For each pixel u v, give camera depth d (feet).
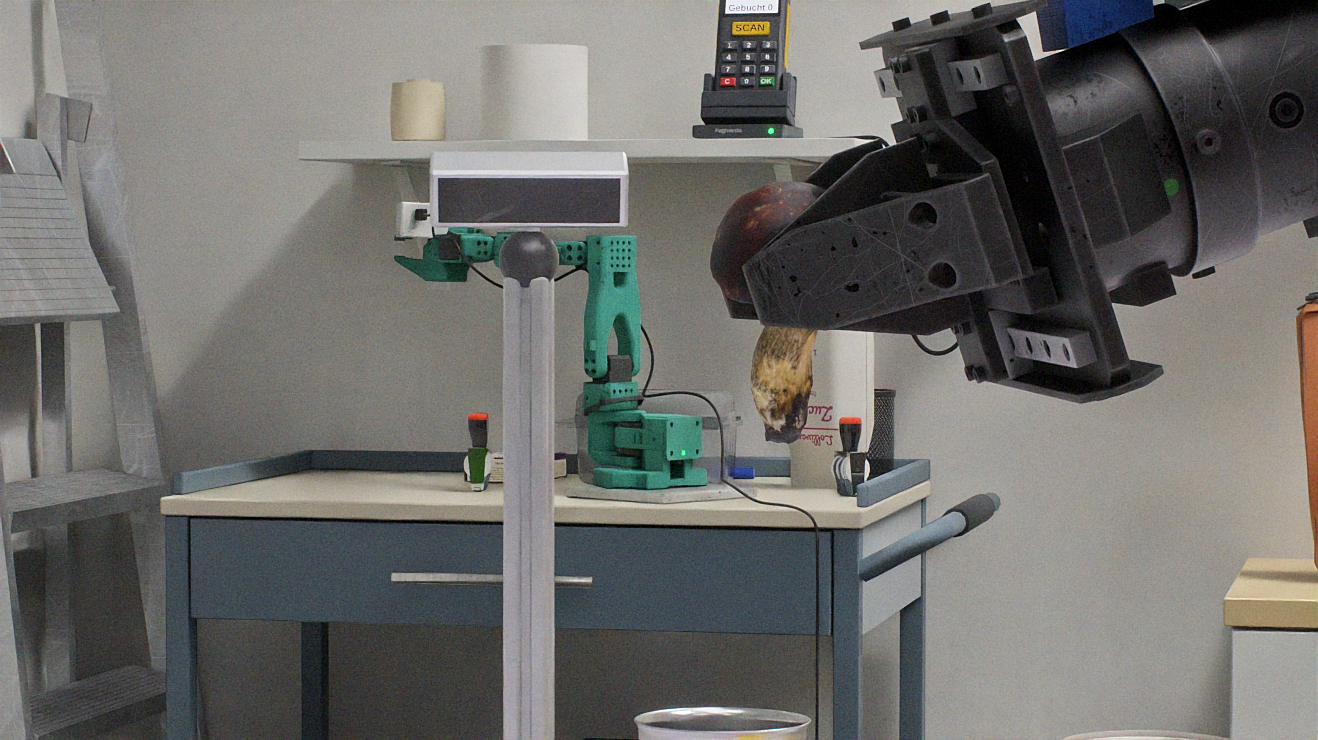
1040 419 11.978
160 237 12.707
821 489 11.425
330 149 11.786
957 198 2.432
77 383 12.803
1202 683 11.880
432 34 12.437
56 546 12.436
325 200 12.554
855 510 10.520
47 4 12.582
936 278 2.474
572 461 12.193
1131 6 2.593
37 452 12.529
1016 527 12.010
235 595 10.995
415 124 11.988
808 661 12.199
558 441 12.382
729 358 12.226
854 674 10.545
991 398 12.015
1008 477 12.011
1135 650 11.930
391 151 11.736
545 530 5.065
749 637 12.245
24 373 12.407
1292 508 11.788
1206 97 2.542
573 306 12.352
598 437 11.180
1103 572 11.946
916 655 11.876
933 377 12.059
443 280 11.681
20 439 12.377
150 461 12.435
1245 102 2.554
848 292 2.499
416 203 11.442
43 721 11.271
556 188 5.035
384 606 10.880
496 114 11.882
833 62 12.102
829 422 11.312
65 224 12.163
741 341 12.214
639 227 12.285
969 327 2.643
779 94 11.663
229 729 12.712
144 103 12.702
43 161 12.244
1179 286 11.850
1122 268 2.583
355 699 12.595
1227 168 2.546
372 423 12.542
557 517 10.732
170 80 12.676
